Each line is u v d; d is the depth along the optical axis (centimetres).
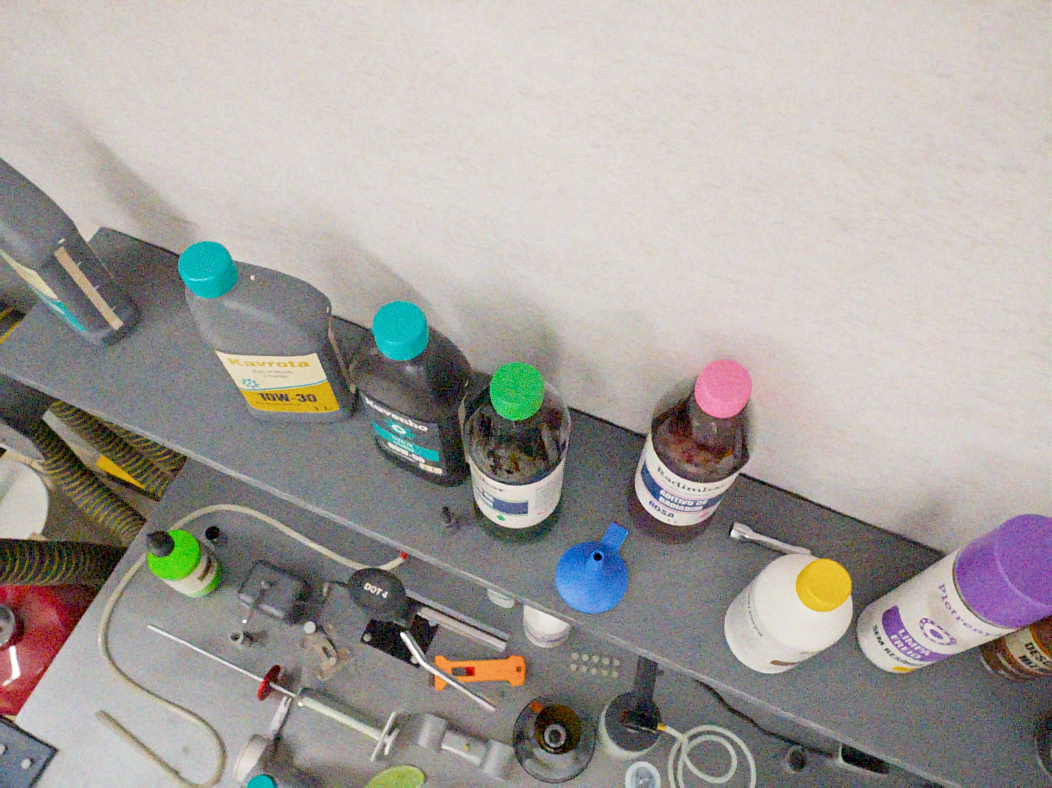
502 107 52.6
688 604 74.8
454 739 116.6
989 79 38.0
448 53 50.6
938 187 44.2
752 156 47.7
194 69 62.5
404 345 60.4
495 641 108.5
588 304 67.5
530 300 70.6
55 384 84.2
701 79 44.7
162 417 82.7
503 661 122.7
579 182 55.6
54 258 74.4
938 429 62.2
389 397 65.6
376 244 73.2
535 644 125.5
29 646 143.9
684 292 61.0
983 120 39.9
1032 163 40.7
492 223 63.5
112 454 175.2
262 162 69.6
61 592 150.9
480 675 121.8
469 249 67.8
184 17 57.9
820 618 59.9
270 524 133.7
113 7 60.1
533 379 57.2
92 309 81.9
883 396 61.6
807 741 119.6
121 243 92.5
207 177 75.5
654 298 63.1
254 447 81.3
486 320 76.6
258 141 67.2
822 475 75.2
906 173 44.3
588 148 52.6
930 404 60.1
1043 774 68.5
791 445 73.0
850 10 38.1
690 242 56.1
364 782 116.4
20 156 88.1
